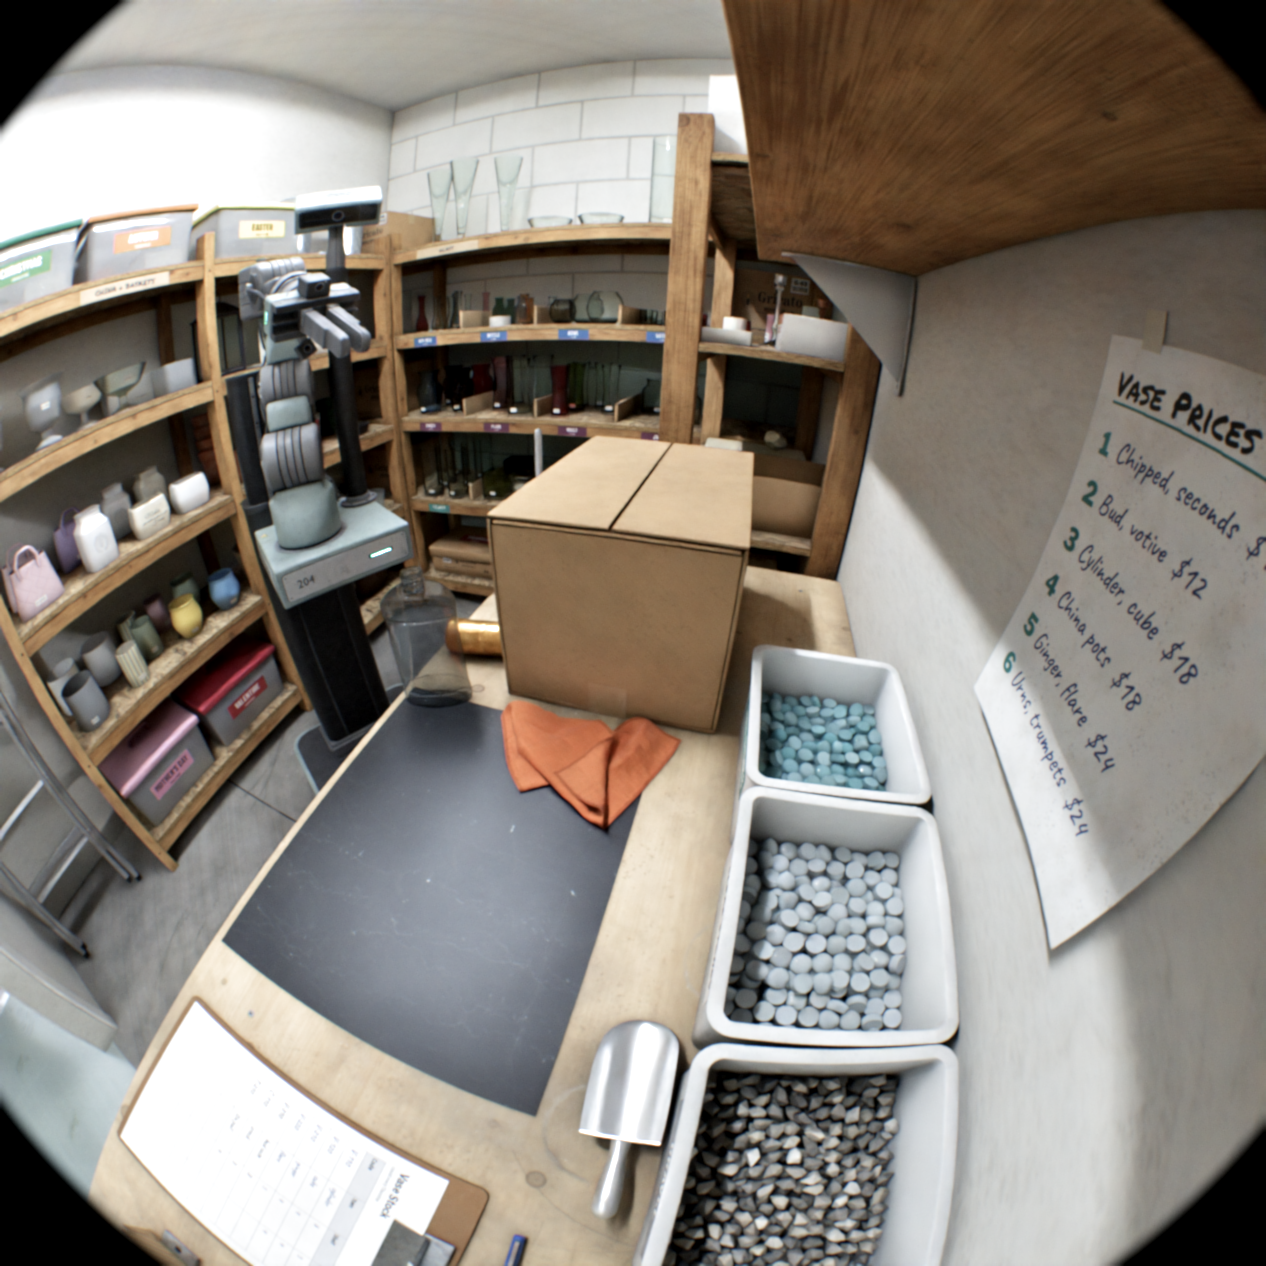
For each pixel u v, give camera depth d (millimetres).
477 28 830
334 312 414
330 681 1185
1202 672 114
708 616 503
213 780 1204
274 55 549
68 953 520
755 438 1716
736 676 687
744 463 711
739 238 1272
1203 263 76
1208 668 111
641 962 354
